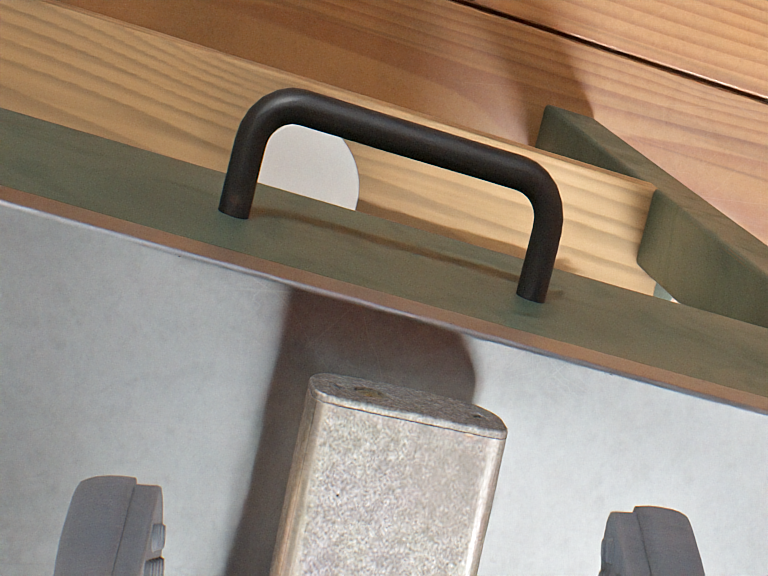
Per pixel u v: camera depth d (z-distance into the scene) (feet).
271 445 1.521
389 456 1.478
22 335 1.459
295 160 2.983
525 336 1.600
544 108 4.212
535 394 1.576
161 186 1.746
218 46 4.006
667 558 0.788
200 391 1.501
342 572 1.478
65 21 3.081
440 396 1.547
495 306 1.730
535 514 1.587
